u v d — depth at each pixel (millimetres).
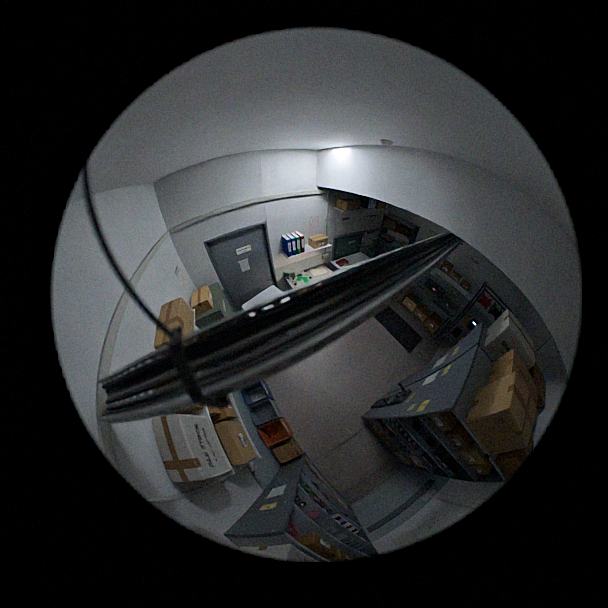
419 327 3085
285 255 2328
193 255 1579
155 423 236
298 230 2336
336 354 2713
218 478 303
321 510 321
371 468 1173
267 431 1571
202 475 162
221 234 1673
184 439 255
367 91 162
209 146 574
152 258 793
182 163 654
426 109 145
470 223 616
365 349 2773
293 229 2274
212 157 917
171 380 201
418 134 394
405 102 159
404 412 904
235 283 2338
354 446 1509
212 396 206
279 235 2209
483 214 491
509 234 355
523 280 326
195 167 916
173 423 287
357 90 168
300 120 493
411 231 2695
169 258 1152
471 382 501
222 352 279
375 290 423
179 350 157
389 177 1015
